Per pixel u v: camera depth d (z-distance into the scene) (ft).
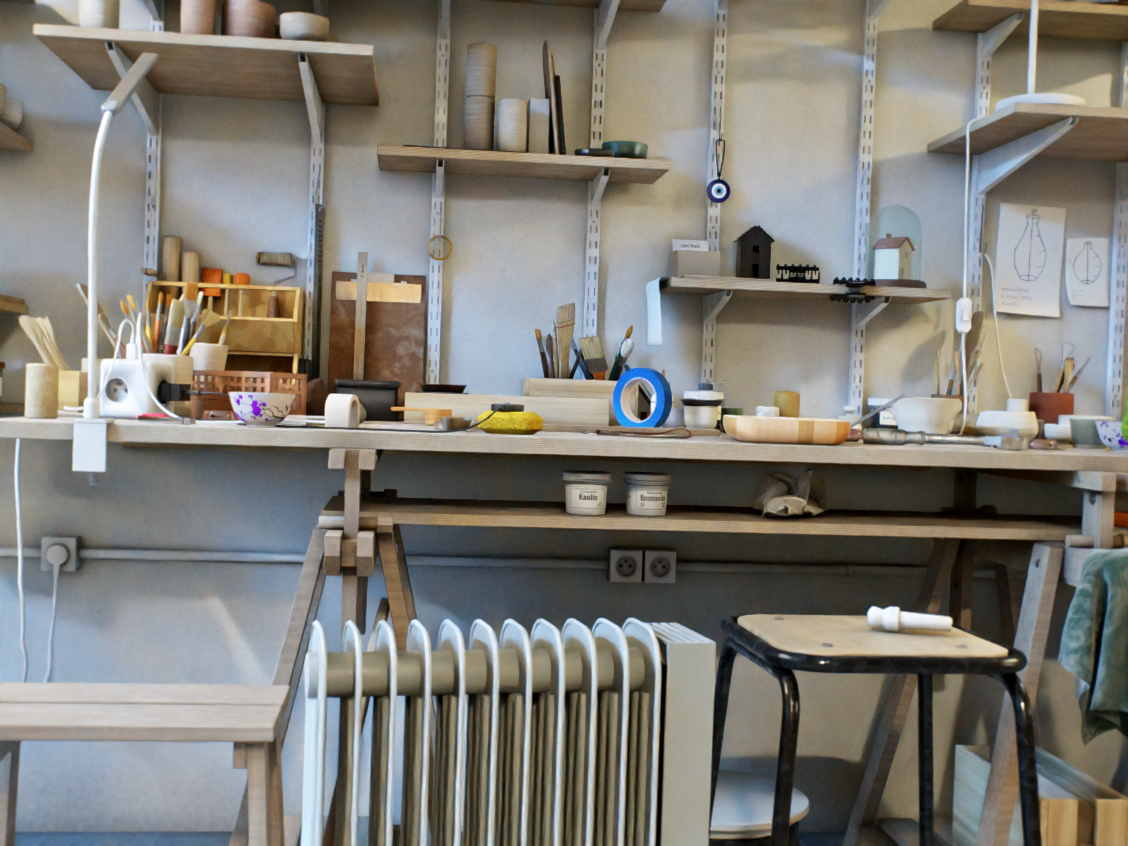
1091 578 6.756
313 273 9.216
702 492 9.651
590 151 8.884
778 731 9.746
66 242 9.163
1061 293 9.893
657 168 8.872
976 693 9.893
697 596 9.664
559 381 9.106
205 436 6.602
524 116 8.853
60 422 6.532
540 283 9.499
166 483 9.265
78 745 9.243
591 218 9.474
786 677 5.734
